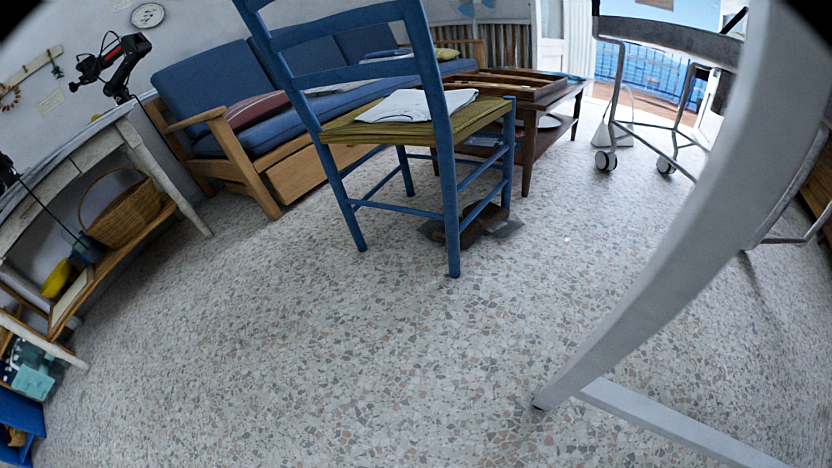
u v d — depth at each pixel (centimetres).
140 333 91.2
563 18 114.0
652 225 85.0
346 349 74.3
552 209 95.0
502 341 69.4
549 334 68.4
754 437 39.2
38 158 51.2
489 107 53.6
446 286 81.3
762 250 70.4
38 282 78.2
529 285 77.6
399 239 95.3
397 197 110.4
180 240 126.1
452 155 49.3
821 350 41.4
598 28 51.1
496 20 138.5
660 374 56.7
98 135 52.1
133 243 89.3
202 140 109.8
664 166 100.3
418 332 74.2
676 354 58.5
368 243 96.4
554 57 142.5
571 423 55.3
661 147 122.8
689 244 13.3
